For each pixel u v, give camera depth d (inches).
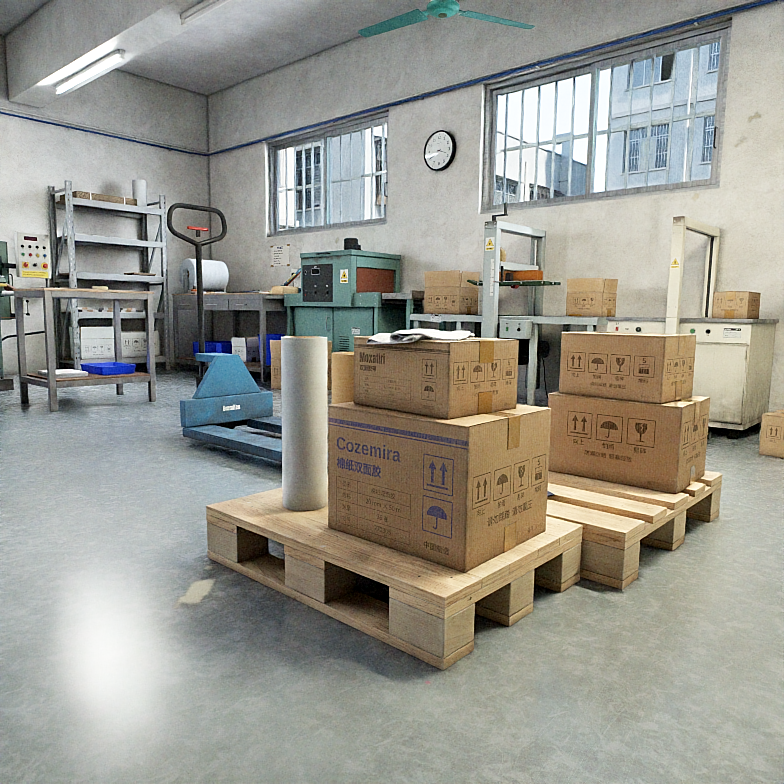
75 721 40.64
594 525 62.58
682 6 158.40
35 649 49.12
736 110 152.46
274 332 278.02
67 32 199.55
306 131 253.75
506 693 44.28
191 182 294.50
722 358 135.51
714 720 41.63
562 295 186.39
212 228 302.79
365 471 56.77
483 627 53.53
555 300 188.01
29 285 248.34
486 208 203.77
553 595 59.80
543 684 45.41
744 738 39.90
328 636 51.69
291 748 38.41
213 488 93.96
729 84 152.98
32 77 220.62
